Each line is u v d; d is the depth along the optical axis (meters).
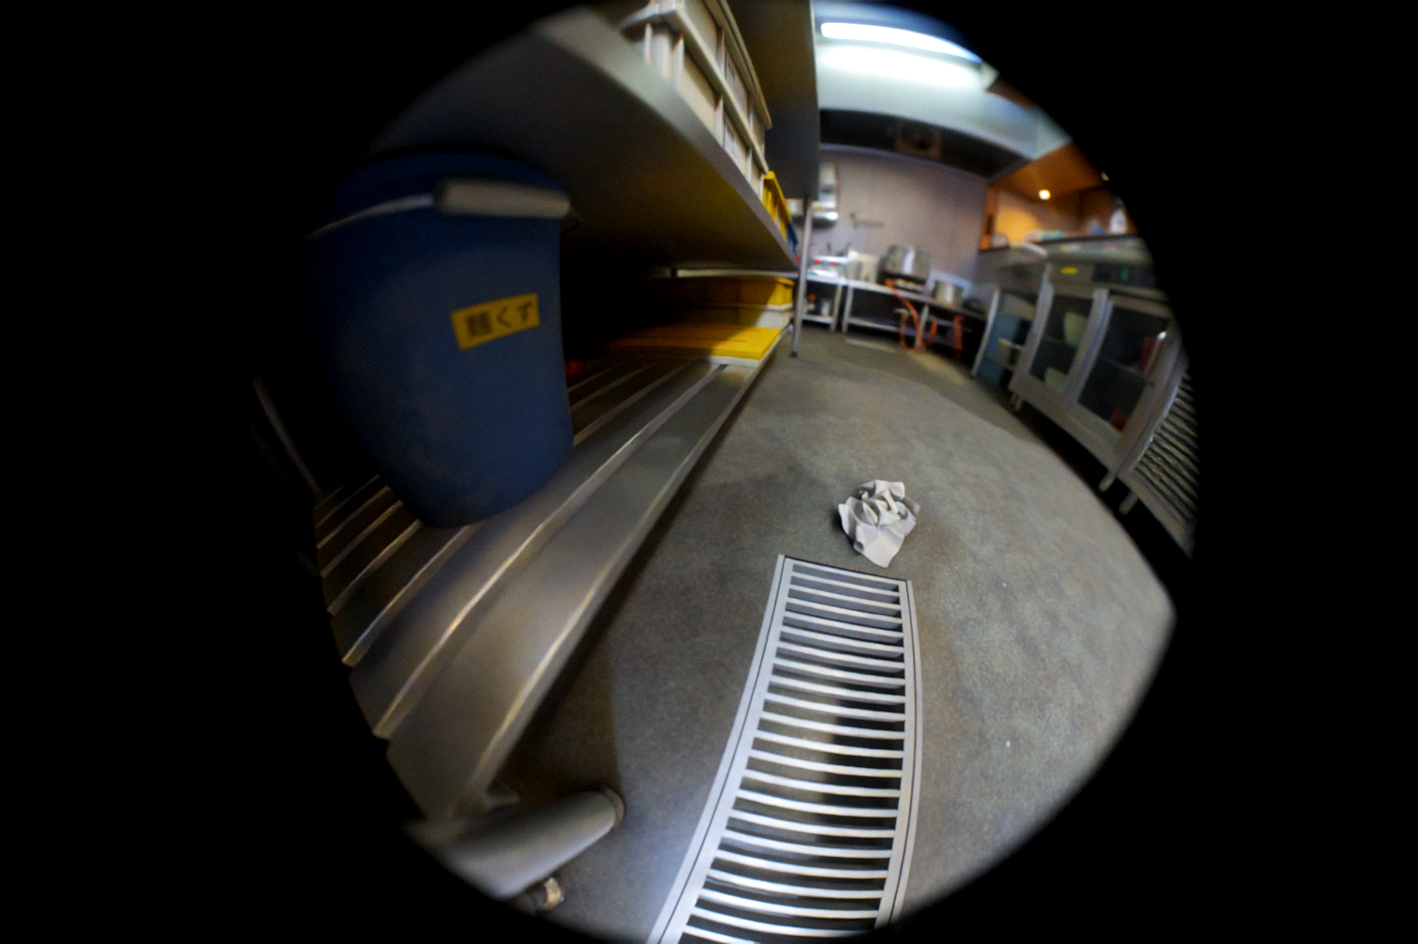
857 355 1.445
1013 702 0.152
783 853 0.136
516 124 0.056
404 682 0.076
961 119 0.651
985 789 0.093
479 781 0.056
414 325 0.091
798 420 0.693
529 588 0.146
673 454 0.272
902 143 1.275
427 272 0.082
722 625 0.282
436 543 0.162
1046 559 0.298
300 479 0.152
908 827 0.093
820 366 1.155
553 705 0.193
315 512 0.154
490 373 0.146
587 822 0.079
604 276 0.845
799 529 0.399
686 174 0.159
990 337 1.404
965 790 0.101
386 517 0.181
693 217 0.297
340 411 0.084
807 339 1.746
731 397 0.394
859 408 0.781
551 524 0.200
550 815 0.065
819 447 0.588
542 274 0.158
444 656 0.104
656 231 0.370
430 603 0.121
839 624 0.278
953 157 1.169
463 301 0.108
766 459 0.547
